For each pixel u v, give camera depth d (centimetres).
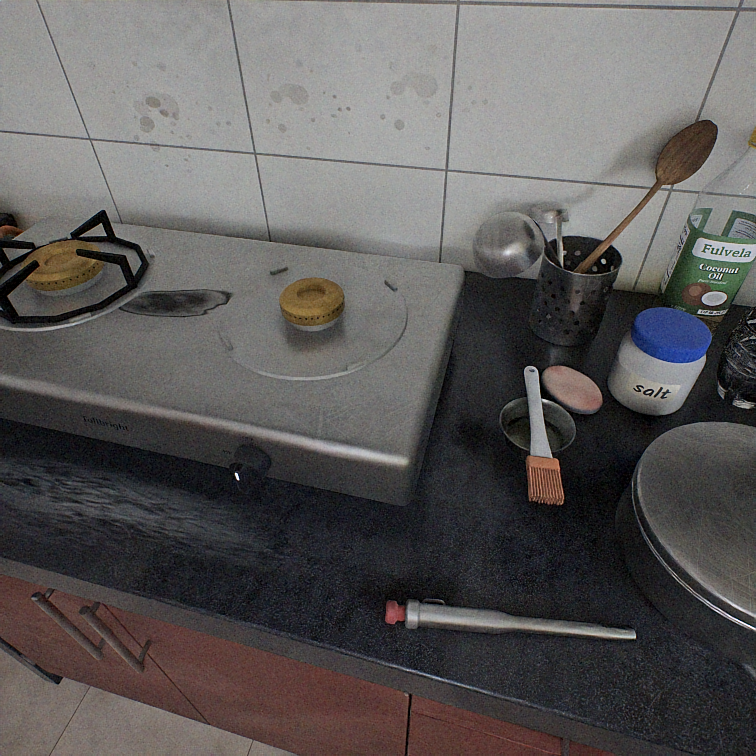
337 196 84.3
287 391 52.3
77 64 80.8
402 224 84.6
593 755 56.4
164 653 75.7
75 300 64.1
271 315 61.1
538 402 59.8
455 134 73.2
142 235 75.4
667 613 46.1
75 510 55.9
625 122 66.8
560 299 68.4
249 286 65.3
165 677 86.5
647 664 44.0
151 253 70.4
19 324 60.9
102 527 54.4
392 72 70.0
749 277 75.8
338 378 53.5
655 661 44.2
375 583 49.5
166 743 112.1
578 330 70.8
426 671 44.0
